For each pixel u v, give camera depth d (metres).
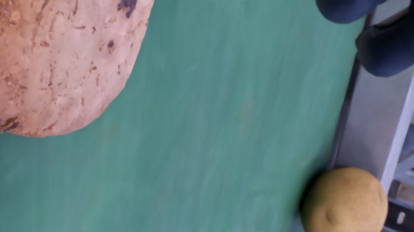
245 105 0.413
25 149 0.232
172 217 0.371
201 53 0.331
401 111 0.643
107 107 0.245
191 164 0.369
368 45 0.169
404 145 5.280
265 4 0.385
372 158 0.674
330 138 0.660
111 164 0.290
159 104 0.310
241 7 0.356
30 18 0.188
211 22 0.329
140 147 0.308
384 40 0.167
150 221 0.346
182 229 0.391
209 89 0.355
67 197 0.267
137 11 0.233
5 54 0.185
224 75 0.367
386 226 8.936
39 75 0.199
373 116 0.656
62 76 0.208
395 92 0.638
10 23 0.184
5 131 0.206
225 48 0.356
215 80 0.358
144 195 0.329
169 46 0.299
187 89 0.331
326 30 0.515
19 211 0.242
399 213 8.804
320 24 0.496
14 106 0.197
